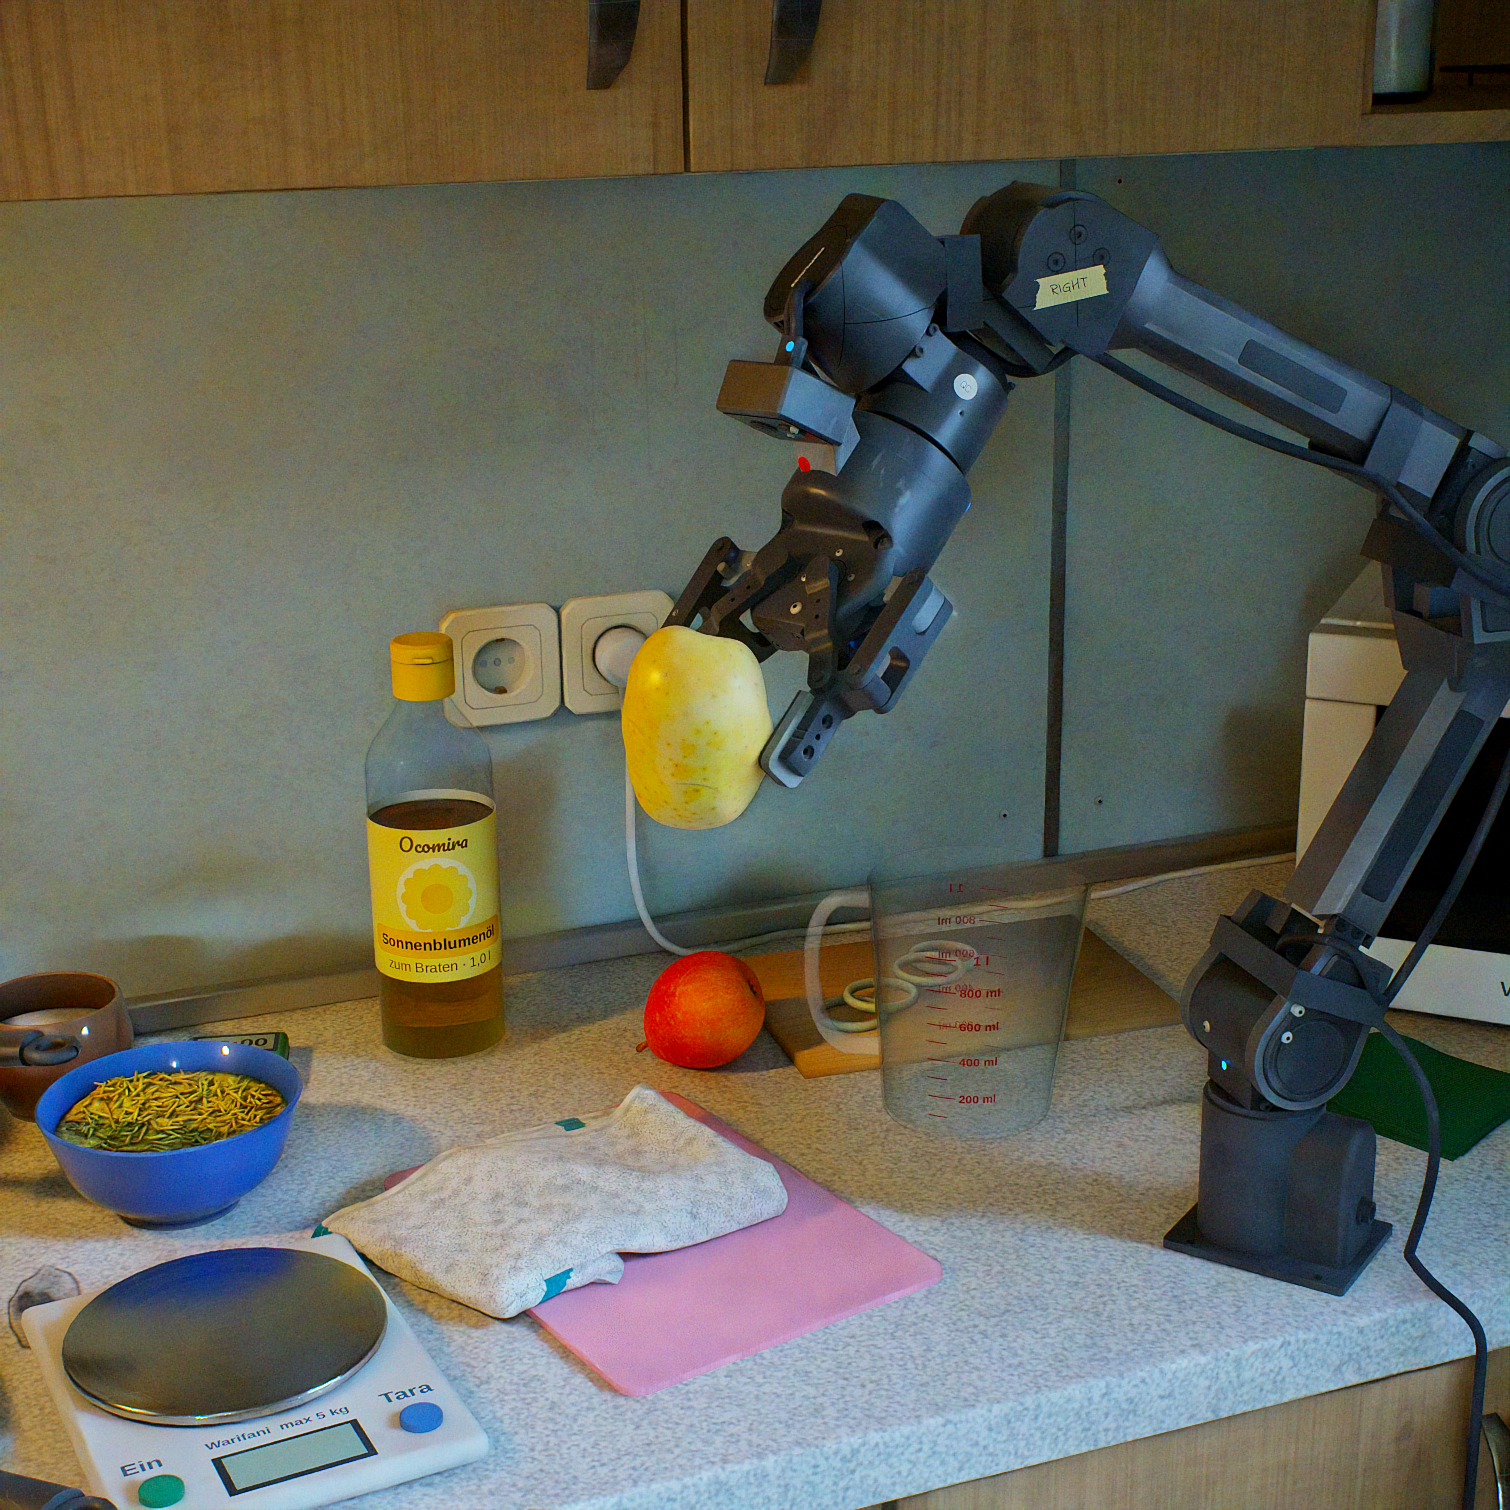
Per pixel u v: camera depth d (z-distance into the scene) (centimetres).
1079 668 176.2
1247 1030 121.9
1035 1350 118.4
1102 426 171.3
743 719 99.2
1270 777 185.2
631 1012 158.5
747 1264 125.9
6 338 142.7
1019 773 176.9
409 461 153.6
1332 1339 120.5
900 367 105.6
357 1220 128.3
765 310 106.8
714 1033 146.3
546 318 154.3
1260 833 184.4
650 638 100.5
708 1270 125.4
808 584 104.2
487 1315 122.3
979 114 124.2
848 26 120.4
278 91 111.3
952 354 106.9
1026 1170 136.5
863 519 104.0
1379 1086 144.6
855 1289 123.3
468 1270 122.0
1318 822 152.4
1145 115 127.7
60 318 143.5
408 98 113.5
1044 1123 142.1
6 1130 143.2
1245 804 185.1
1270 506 178.3
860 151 122.4
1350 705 149.4
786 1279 124.4
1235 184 169.7
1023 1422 114.7
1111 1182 135.0
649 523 160.8
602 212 153.7
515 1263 121.2
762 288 159.1
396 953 148.6
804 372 100.9
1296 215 172.2
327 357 149.9
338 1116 144.3
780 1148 139.5
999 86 124.2
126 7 107.9
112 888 154.4
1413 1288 123.5
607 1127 137.7
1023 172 163.6
